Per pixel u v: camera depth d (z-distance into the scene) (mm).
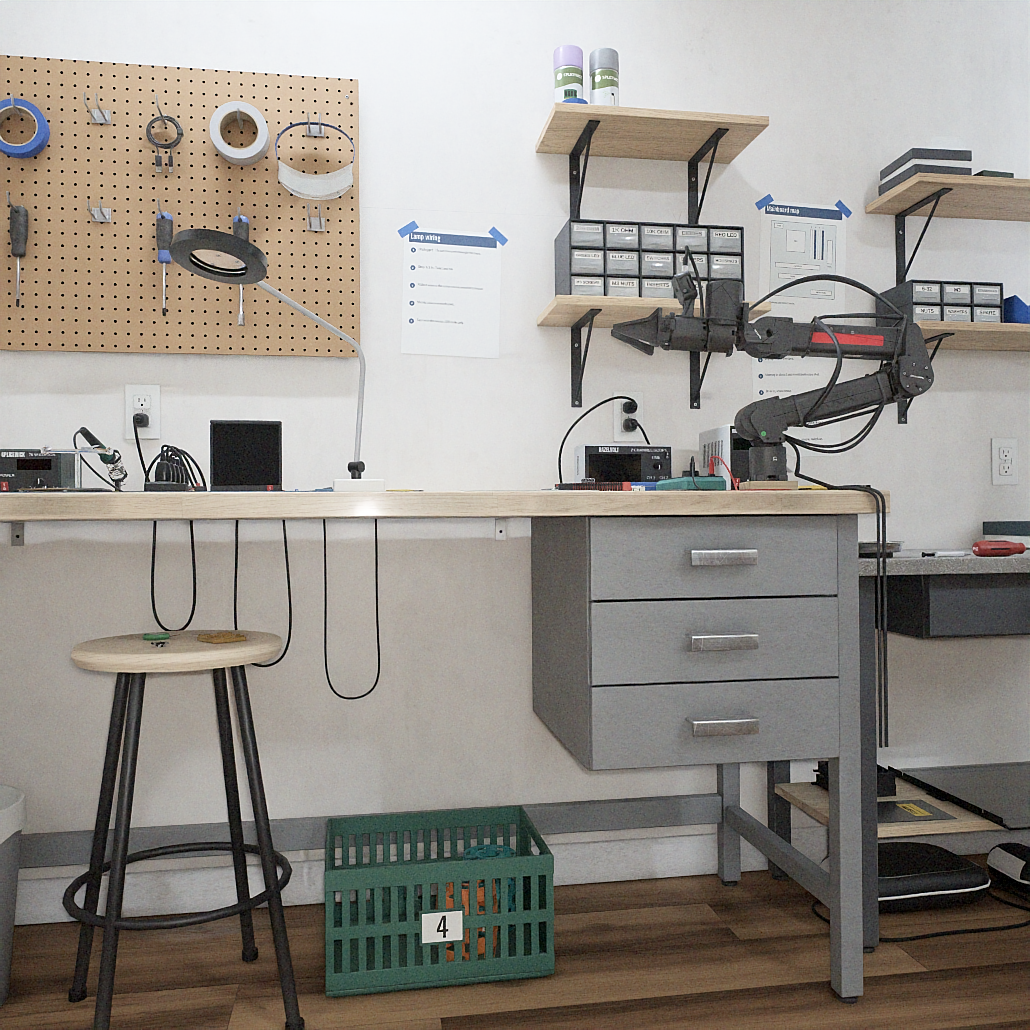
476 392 2095
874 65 2263
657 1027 1516
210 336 1980
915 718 2265
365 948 1620
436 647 2075
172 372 1988
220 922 1930
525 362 2114
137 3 1983
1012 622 1805
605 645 1501
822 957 1753
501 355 2105
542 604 1889
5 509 1323
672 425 2170
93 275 1943
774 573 1550
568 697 1658
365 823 1908
